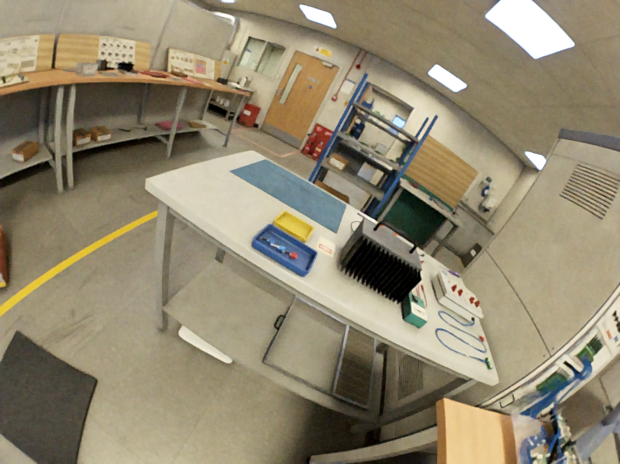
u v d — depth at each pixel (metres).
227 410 0.778
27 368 0.357
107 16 0.920
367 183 2.493
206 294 0.961
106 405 0.519
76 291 0.782
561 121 1.296
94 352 0.649
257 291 1.117
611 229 0.275
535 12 0.512
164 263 0.682
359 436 0.876
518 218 0.776
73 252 0.908
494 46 1.238
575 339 0.304
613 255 0.249
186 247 1.418
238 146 3.432
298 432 0.811
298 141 4.882
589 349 0.287
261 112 4.815
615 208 0.266
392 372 1.090
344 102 4.263
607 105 0.507
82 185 1.283
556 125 1.442
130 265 1.090
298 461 0.689
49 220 0.913
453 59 2.052
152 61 1.738
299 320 1.087
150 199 1.588
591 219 0.369
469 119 3.615
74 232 0.993
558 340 0.352
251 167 0.850
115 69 1.244
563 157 0.559
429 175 2.423
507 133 2.923
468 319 0.662
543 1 0.372
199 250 1.455
